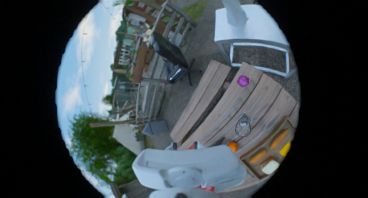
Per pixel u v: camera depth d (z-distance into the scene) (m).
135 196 1.493
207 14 1.077
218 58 1.104
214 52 1.145
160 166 0.093
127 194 1.386
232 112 0.414
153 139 3.628
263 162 0.178
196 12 1.285
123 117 5.921
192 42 1.507
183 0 1.570
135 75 1.339
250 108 0.326
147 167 0.083
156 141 3.309
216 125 0.499
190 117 1.086
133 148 5.315
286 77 0.289
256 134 0.279
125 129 5.413
